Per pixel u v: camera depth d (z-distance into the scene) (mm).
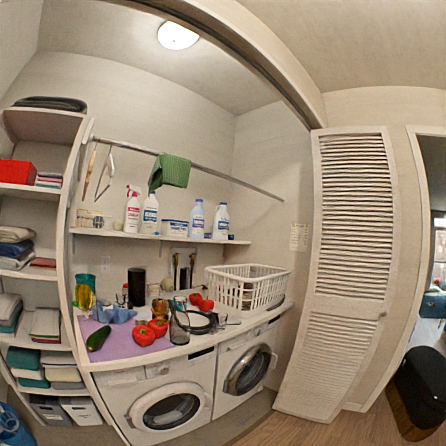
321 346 837
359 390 693
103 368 358
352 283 787
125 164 1065
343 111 1024
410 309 626
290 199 1317
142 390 499
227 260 1713
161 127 1218
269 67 561
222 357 820
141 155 1139
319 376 781
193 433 638
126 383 434
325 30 467
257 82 1196
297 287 1216
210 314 880
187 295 1217
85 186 367
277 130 1418
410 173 694
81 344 408
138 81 1002
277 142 1416
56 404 366
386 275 665
